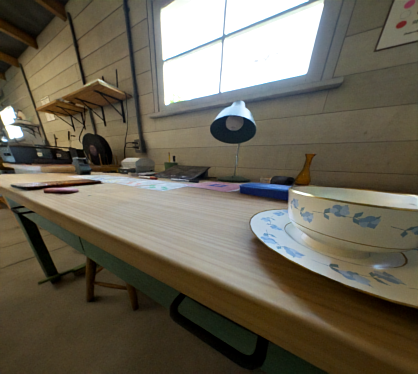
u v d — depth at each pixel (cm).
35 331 56.4
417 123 45.7
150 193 34.0
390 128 48.6
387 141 49.9
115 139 119.1
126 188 39.4
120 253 14.3
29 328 57.3
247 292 8.2
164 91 85.5
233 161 77.7
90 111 121.7
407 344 6.0
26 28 120.6
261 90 63.0
